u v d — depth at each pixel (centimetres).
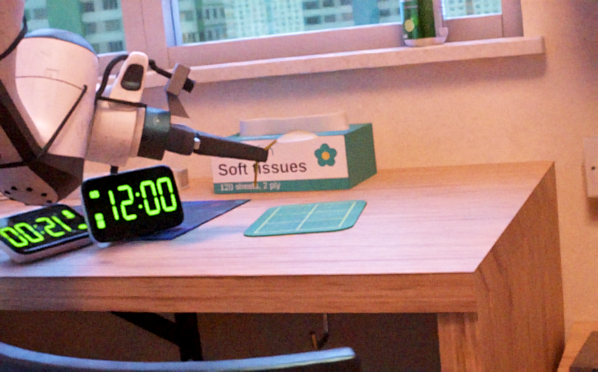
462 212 121.9
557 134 150.2
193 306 106.9
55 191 102.3
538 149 151.7
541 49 145.8
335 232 118.9
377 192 141.2
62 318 188.6
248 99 166.8
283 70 160.5
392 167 160.4
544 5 147.2
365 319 166.9
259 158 120.0
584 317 154.0
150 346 182.8
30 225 125.3
